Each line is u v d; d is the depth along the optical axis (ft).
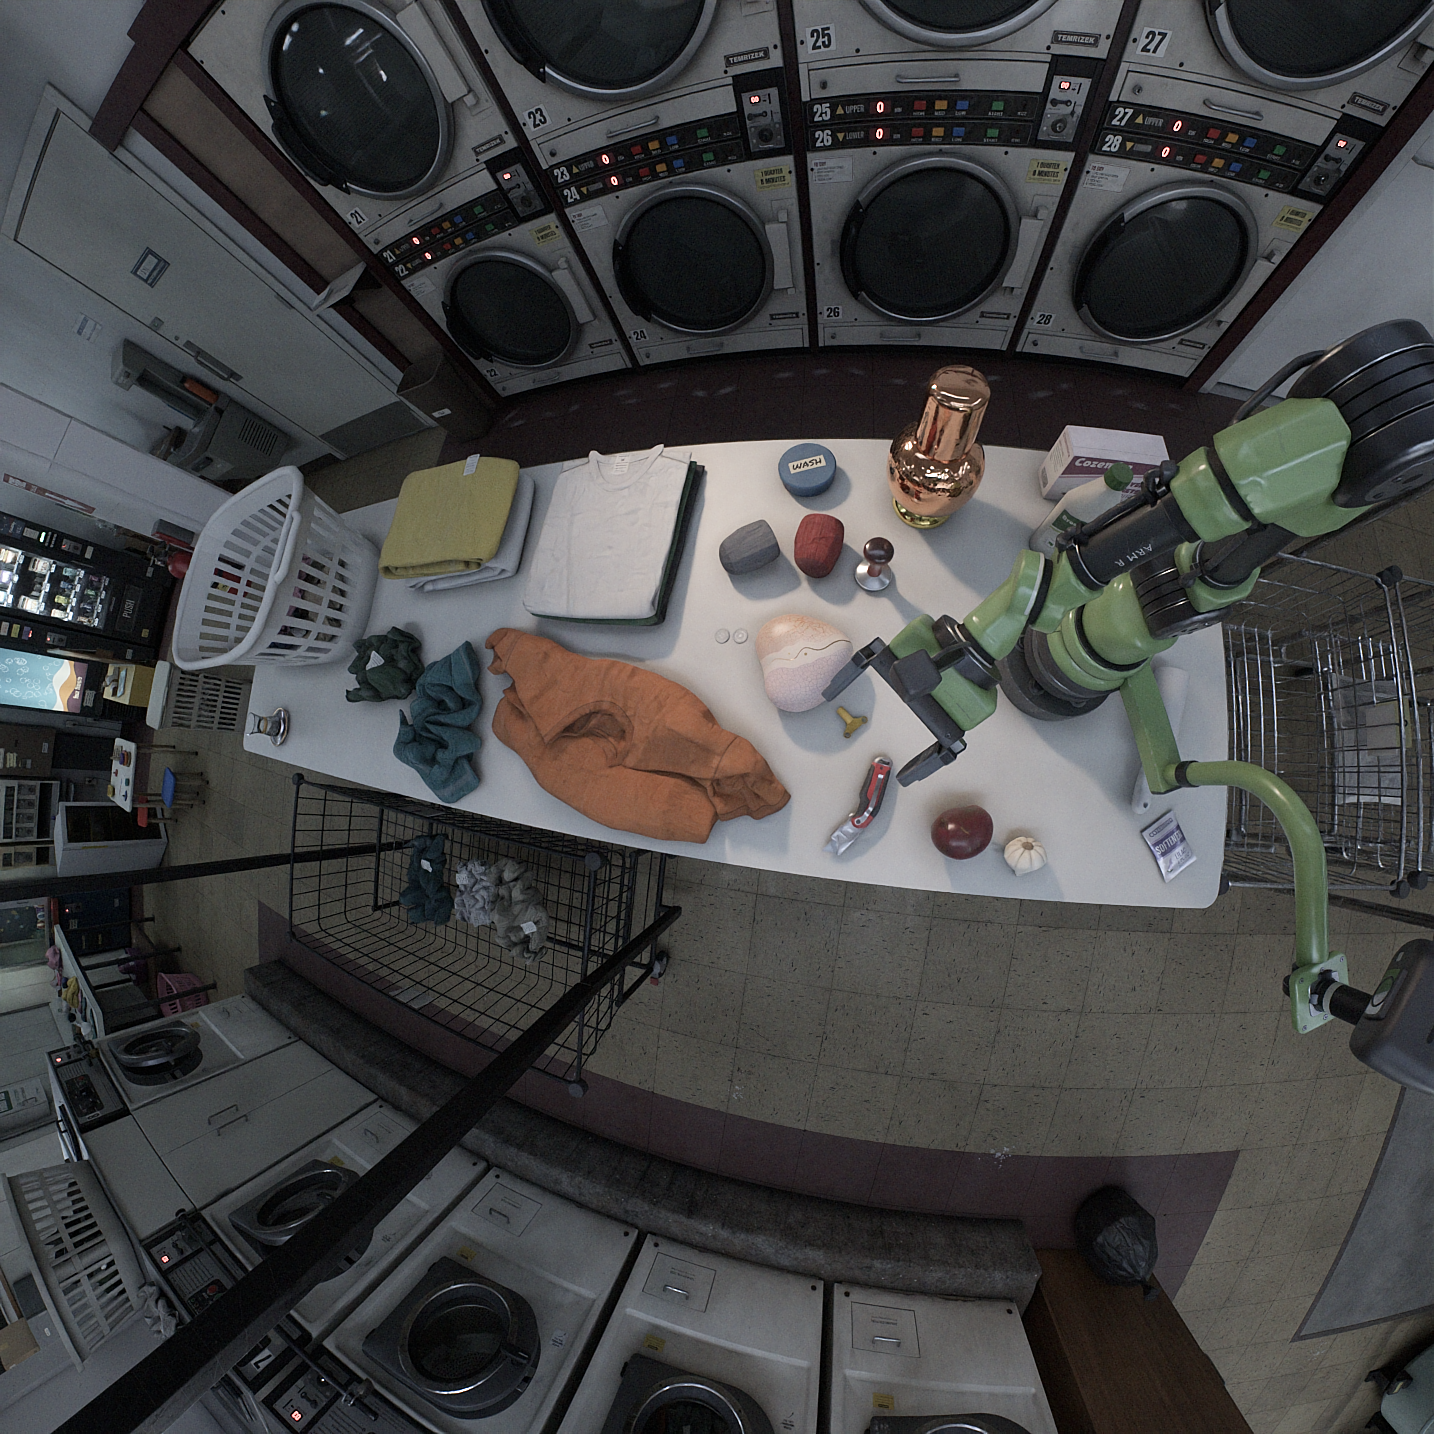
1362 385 0.256
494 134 2.542
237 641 8.425
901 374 5.093
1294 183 1.456
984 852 1.867
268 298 3.867
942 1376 2.141
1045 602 0.826
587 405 6.272
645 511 2.310
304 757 3.061
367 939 6.199
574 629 2.500
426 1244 3.030
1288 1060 2.959
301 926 6.705
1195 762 1.175
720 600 2.305
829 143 2.629
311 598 2.945
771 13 1.629
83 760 8.813
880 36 1.684
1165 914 3.699
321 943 6.512
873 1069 4.282
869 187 2.926
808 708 2.026
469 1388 1.755
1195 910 3.603
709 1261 3.504
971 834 1.693
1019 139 2.184
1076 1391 1.773
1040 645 1.564
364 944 6.210
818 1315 2.883
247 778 7.641
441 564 2.467
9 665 6.018
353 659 3.003
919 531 2.095
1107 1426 1.383
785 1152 4.360
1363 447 0.281
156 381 4.623
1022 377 4.682
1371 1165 2.226
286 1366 1.475
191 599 2.629
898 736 2.021
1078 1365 1.977
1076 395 4.479
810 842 2.064
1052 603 0.816
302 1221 2.463
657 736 2.079
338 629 2.745
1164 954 3.641
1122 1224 2.805
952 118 2.193
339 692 3.009
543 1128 4.843
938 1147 3.960
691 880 5.025
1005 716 1.909
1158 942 3.680
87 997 5.046
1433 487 0.966
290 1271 0.590
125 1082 3.142
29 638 6.453
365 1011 6.099
